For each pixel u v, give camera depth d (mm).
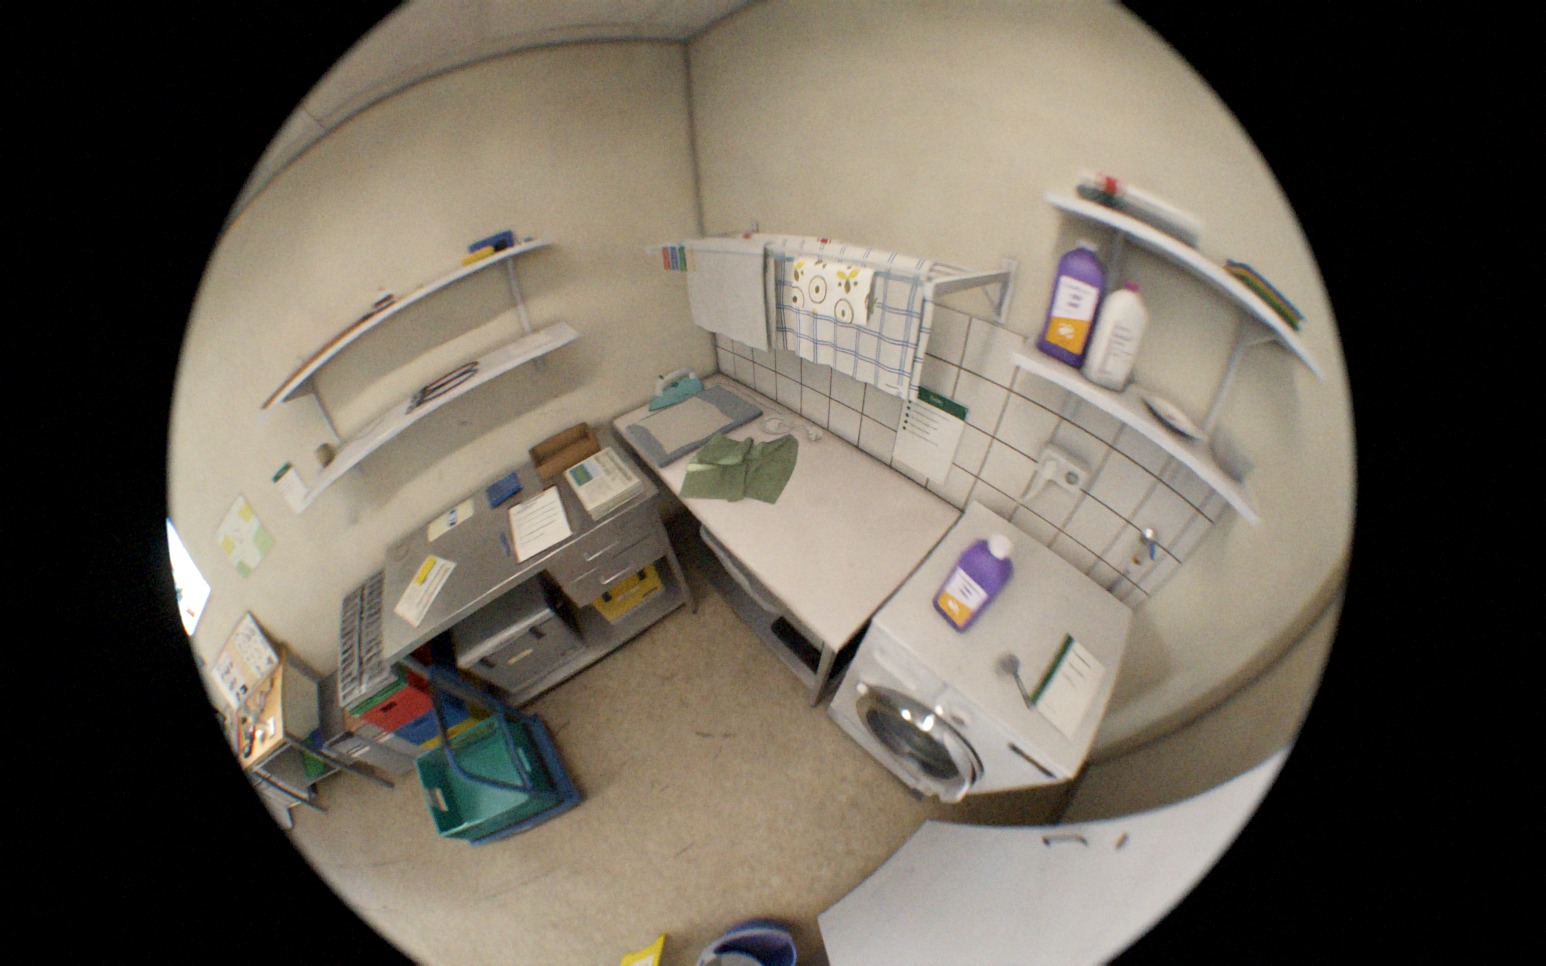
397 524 1035
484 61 362
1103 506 660
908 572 931
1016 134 401
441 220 686
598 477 1220
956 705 595
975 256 666
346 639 717
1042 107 308
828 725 1361
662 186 1150
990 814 905
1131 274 389
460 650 1071
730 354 1709
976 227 621
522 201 852
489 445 1240
